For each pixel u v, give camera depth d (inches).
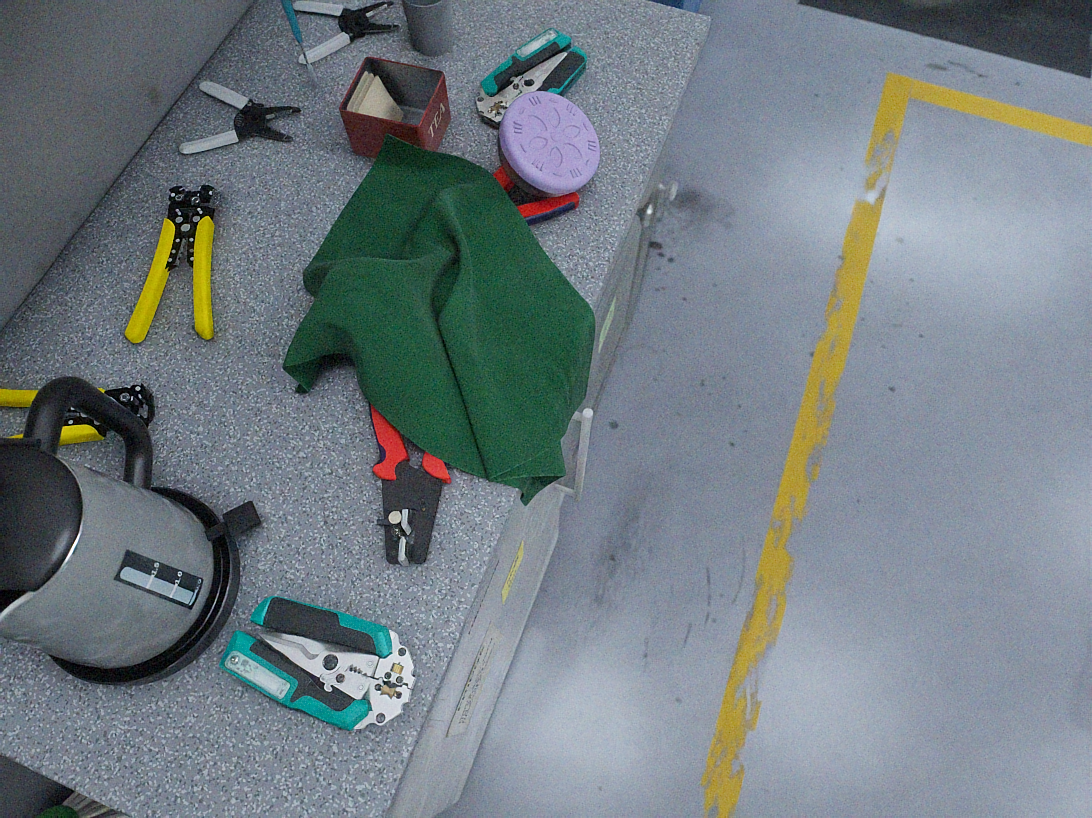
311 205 35.01
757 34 89.14
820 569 63.48
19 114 29.98
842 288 74.70
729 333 72.71
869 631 61.41
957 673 60.05
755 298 74.30
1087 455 67.52
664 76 38.25
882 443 68.06
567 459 52.53
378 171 35.62
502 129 32.06
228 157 36.20
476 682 40.64
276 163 36.04
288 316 32.60
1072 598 62.40
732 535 64.69
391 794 25.12
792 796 56.55
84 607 21.31
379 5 39.96
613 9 40.24
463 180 35.33
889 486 66.41
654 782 56.99
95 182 34.73
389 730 25.90
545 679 60.01
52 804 47.21
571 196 34.41
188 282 33.32
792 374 70.90
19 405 30.53
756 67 86.95
